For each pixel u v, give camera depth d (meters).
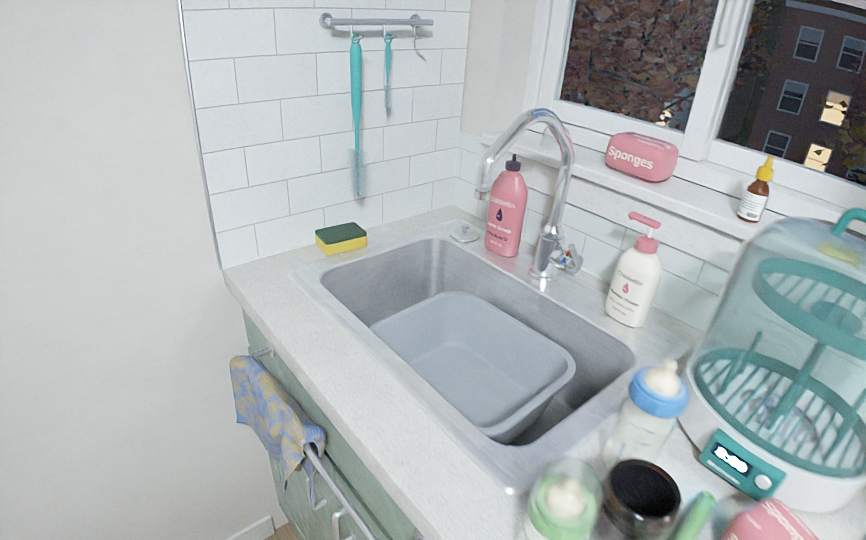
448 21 0.972
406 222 1.115
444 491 0.515
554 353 0.852
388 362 0.688
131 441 0.926
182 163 0.770
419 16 0.919
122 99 0.670
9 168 0.609
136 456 0.948
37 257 0.681
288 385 0.848
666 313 0.838
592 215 0.908
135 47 0.651
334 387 0.643
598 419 0.611
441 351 1.002
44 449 0.808
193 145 0.768
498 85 1.014
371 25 0.869
